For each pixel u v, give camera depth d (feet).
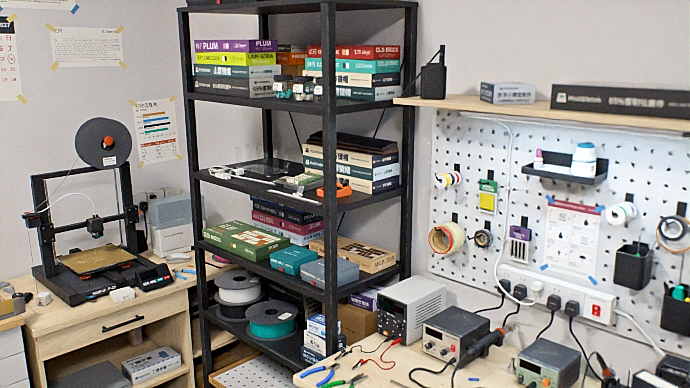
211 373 8.131
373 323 6.670
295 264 6.448
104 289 7.314
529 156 5.460
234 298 7.521
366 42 6.716
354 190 6.414
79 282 7.417
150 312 7.516
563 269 5.418
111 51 8.415
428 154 6.375
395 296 6.027
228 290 7.513
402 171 6.478
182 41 6.989
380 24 6.524
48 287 7.489
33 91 7.782
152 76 8.920
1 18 7.374
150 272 7.574
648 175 4.750
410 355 5.833
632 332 5.072
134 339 8.763
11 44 7.502
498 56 5.577
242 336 7.212
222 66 6.654
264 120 8.075
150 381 7.868
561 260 5.416
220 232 7.402
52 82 7.929
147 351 8.627
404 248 6.662
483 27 5.634
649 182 4.819
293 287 6.287
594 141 5.009
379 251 6.800
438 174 5.884
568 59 5.110
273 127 8.211
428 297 6.103
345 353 5.822
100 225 7.635
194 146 7.325
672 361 4.571
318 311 7.665
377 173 6.257
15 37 7.521
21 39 7.575
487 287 6.057
